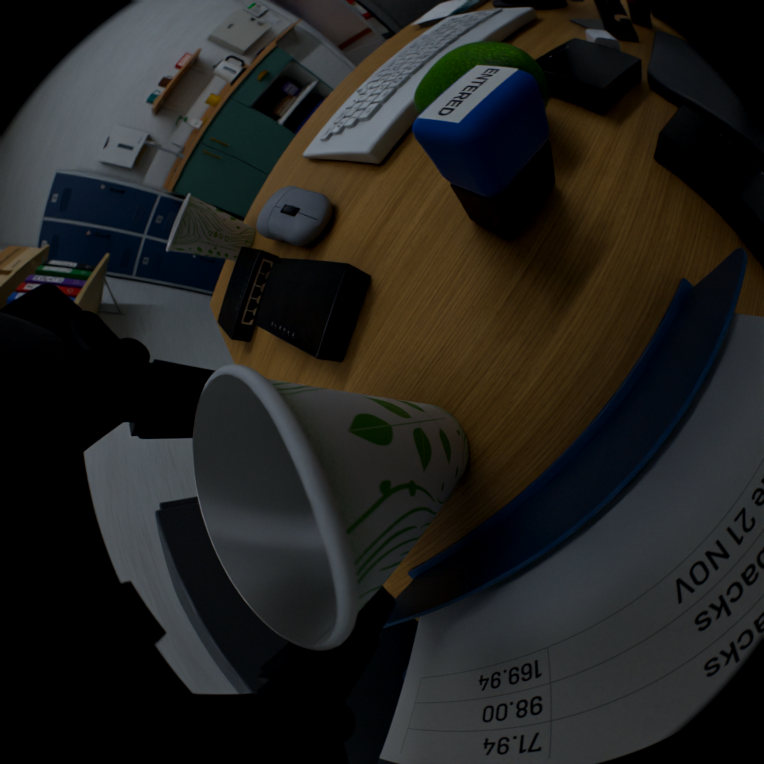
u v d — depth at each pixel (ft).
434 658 0.227
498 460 0.396
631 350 0.276
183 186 3.172
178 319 3.900
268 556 0.256
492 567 0.230
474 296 0.427
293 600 0.203
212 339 4.125
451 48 0.338
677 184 0.166
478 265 0.422
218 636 0.360
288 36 2.161
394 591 0.496
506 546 0.256
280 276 0.635
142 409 0.184
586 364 0.320
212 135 2.788
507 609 0.221
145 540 1.209
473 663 0.179
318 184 0.710
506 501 0.382
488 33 0.250
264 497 0.310
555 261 0.343
